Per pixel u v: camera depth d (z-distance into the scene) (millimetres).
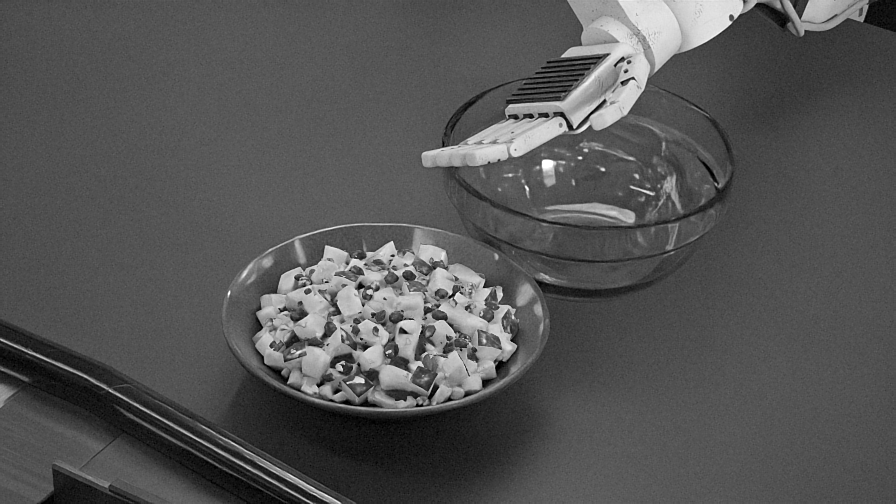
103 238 1845
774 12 2056
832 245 1875
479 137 1744
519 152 1690
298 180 1927
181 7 2172
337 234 1761
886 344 1763
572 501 1596
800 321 1784
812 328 1777
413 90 2058
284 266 1735
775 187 1945
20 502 1424
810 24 2053
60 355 1509
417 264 1699
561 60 1775
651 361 1734
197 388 1687
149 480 1446
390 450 1635
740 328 1774
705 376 1721
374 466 1620
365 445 1639
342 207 1895
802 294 1815
